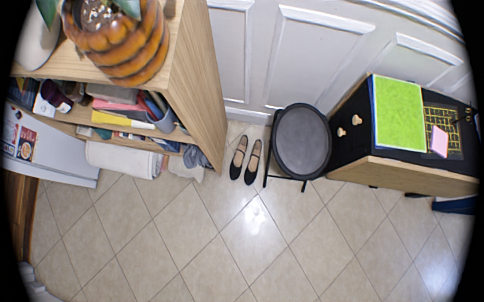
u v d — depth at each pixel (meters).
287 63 0.877
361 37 0.664
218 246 1.383
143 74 0.373
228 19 0.717
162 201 1.429
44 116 0.780
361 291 1.328
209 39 0.693
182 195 1.435
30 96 0.740
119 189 1.443
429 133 0.722
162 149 1.042
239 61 0.920
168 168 1.372
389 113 0.731
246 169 1.433
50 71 0.408
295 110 1.052
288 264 1.362
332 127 1.114
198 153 1.067
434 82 0.755
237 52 0.868
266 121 1.444
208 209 1.420
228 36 0.792
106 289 1.337
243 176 1.452
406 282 1.329
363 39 0.672
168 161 1.377
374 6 0.566
